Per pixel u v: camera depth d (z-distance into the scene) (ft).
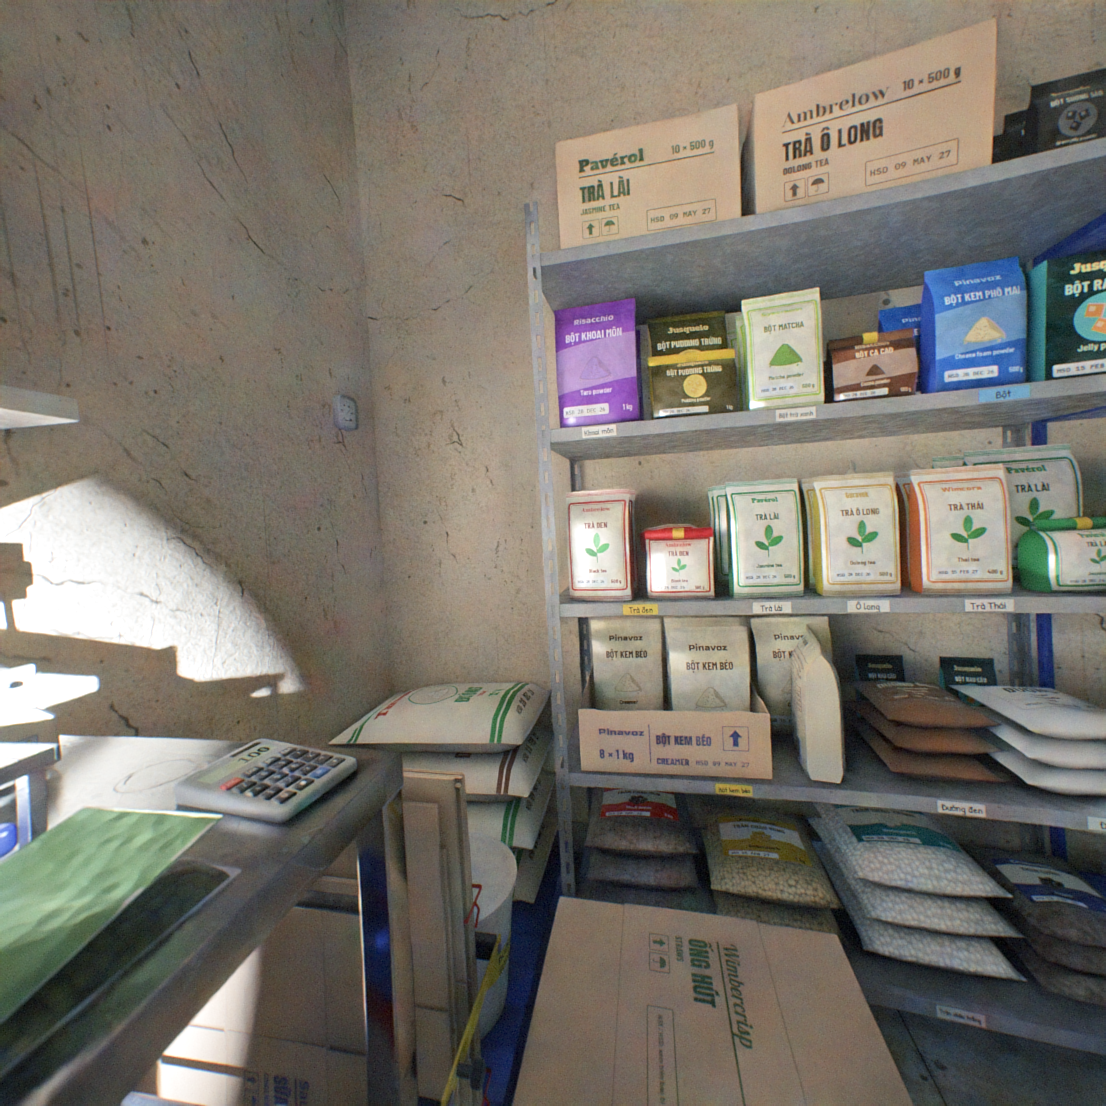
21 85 2.610
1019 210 3.278
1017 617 4.249
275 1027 2.524
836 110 3.257
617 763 3.635
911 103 3.156
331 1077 2.461
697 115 3.484
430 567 5.510
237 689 3.599
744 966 2.892
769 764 3.426
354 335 5.268
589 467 5.071
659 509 4.936
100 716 2.739
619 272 3.711
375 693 5.339
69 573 2.626
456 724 4.146
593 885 4.037
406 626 5.609
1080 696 4.247
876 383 3.199
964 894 3.304
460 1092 2.427
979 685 4.018
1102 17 4.052
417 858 2.350
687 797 4.998
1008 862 3.672
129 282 3.007
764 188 3.381
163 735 3.063
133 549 2.936
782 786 3.345
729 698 3.779
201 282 3.478
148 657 2.993
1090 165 2.910
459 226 5.263
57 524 2.587
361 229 5.495
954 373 3.096
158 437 3.116
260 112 4.134
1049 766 3.202
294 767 1.660
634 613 3.512
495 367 5.244
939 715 3.259
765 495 3.443
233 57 3.913
